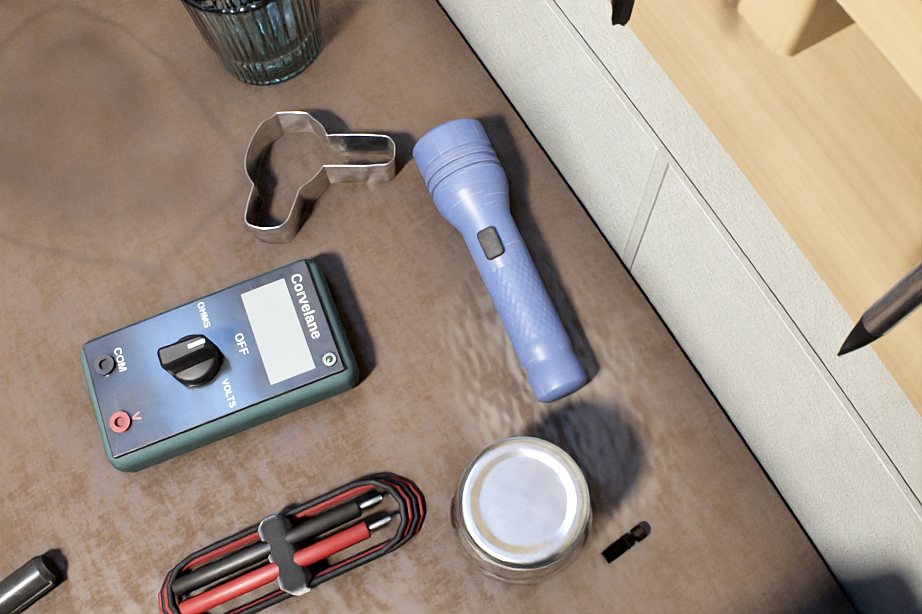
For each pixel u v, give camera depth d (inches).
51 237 22.20
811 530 19.48
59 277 21.86
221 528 19.93
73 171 22.75
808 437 17.22
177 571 19.12
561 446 20.35
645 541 19.66
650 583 19.39
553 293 21.45
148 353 19.91
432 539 19.78
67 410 20.82
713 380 20.39
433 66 23.42
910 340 10.93
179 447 19.63
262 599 19.04
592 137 19.47
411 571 19.58
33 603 19.47
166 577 19.36
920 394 11.32
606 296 21.40
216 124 23.05
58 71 23.71
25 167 22.83
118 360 19.88
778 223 14.17
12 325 21.50
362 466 20.30
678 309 20.13
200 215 22.27
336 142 22.09
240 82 23.42
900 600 16.94
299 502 20.08
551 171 22.42
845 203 10.75
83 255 22.02
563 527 16.86
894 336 11.22
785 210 12.14
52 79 23.63
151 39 23.92
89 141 23.01
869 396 14.26
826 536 18.86
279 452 20.44
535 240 21.87
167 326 20.10
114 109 23.28
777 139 11.41
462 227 20.90
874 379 13.85
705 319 18.99
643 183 18.27
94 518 20.04
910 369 11.25
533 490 17.09
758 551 19.53
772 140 11.53
